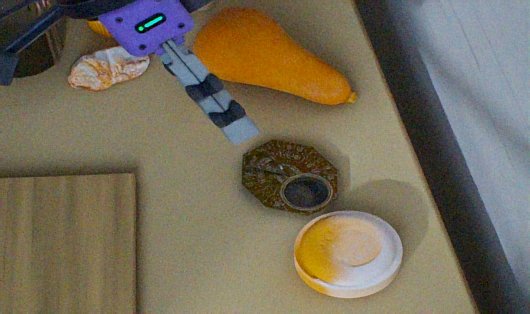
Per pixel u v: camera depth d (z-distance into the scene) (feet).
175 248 3.332
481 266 3.700
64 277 3.241
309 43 3.666
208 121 3.534
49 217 3.331
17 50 2.812
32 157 3.482
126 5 2.731
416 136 4.080
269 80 3.477
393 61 4.129
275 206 3.359
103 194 3.364
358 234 3.239
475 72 3.271
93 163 3.469
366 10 4.326
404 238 3.338
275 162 3.420
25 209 3.344
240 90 3.586
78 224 3.319
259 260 3.311
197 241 3.342
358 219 3.260
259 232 3.353
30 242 3.294
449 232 3.974
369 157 3.467
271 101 3.565
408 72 3.969
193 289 3.271
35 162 3.473
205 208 3.393
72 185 3.380
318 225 3.257
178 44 2.815
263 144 3.458
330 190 3.380
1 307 3.201
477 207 3.580
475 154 3.464
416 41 3.776
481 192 3.501
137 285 3.279
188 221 3.373
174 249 3.331
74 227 3.315
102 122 3.537
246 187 3.390
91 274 3.244
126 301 3.204
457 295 3.252
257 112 3.547
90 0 2.714
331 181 3.395
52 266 3.258
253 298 3.256
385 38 4.157
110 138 3.510
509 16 2.902
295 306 3.243
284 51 3.459
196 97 2.848
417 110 3.979
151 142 3.501
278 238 3.343
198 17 3.720
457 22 3.315
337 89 3.479
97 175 3.394
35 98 3.581
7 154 3.488
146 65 3.613
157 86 3.597
